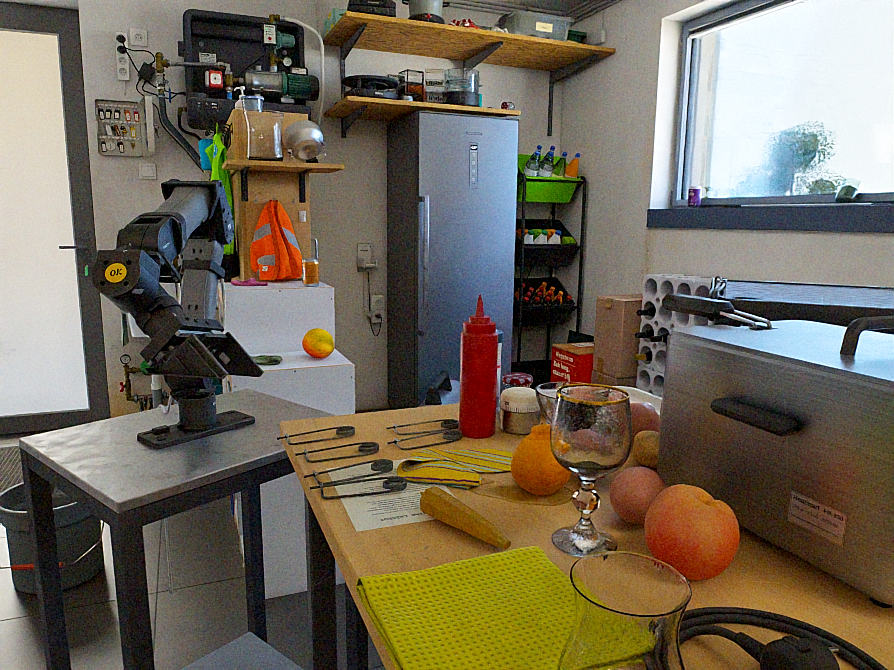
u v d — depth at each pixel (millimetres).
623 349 3340
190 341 812
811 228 2625
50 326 3557
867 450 513
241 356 895
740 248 2995
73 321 3597
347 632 1228
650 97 3503
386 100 3264
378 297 4001
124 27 3276
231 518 2611
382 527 659
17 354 3518
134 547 848
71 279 3558
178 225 928
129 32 3288
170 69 3390
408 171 3534
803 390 565
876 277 2405
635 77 3607
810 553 567
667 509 561
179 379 1042
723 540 541
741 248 2989
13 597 2035
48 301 3533
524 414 946
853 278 2490
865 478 516
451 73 3985
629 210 3725
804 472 568
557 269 4481
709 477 676
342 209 3870
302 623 1935
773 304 1332
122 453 996
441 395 3223
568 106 4240
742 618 503
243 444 1045
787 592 549
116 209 3405
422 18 3297
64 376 3626
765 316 1342
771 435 599
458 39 3514
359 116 3687
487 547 622
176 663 1748
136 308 827
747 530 662
